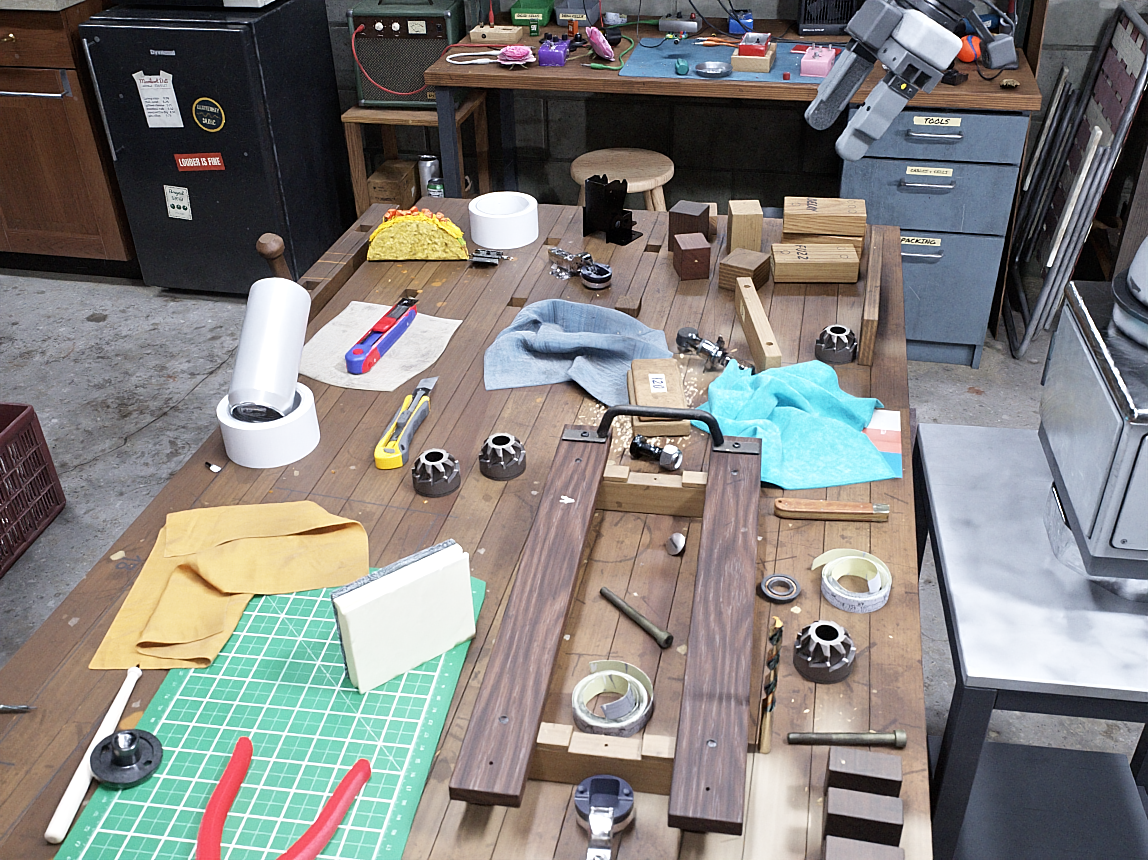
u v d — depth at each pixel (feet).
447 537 3.485
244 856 2.525
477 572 3.341
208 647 3.049
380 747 2.780
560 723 2.841
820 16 10.058
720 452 3.547
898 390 4.154
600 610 3.189
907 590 3.230
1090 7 9.957
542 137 11.748
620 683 2.888
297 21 10.654
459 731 2.826
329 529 3.526
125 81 10.195
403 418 3.954
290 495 3.690
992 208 9.026
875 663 2.990
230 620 3.142
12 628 7.382
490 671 2.770
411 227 5.086
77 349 10.599
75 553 8.026
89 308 11.323
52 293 11.637
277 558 3.365
